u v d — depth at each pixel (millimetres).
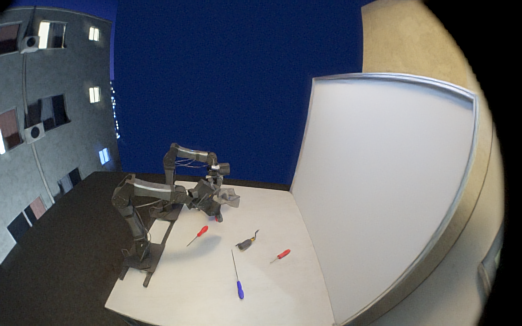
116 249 1738
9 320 582
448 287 141
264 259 911
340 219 733
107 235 1897
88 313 1076
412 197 307
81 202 2422
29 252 1407
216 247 976
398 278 302
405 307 315
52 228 1849
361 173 586
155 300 685
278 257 903
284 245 997
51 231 1798
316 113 1013
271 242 1017
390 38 407
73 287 1243
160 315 628
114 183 2969
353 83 550
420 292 268
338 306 592
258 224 1151
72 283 1276
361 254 536
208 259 903
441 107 131
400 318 316
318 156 1015
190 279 795
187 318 630
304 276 809
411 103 252
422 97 195
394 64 517
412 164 303
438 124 164
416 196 290
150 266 799
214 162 995
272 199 1412
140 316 609
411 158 304
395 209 383
